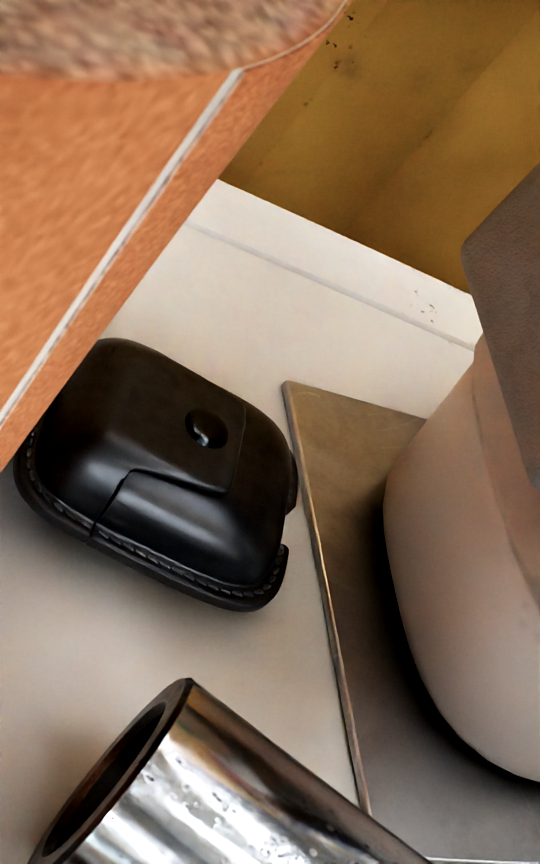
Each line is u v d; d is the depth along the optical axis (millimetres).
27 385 182
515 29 510
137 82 131
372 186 568
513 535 285
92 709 273
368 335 398
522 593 286
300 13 157
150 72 133
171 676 288
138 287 355
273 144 509
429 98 528
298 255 402
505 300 261
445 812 303
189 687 233
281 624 314
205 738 224
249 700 296
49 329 170
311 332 384
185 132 147
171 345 349
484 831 306
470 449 309
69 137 133
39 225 144
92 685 276
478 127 549
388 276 421
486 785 315
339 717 307
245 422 306
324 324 389
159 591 300
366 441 364
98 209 149
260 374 361
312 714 303
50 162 135
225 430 295
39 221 143
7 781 253
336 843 226
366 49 481
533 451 245
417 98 524
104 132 135
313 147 523
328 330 388
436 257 604
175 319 356
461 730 310
